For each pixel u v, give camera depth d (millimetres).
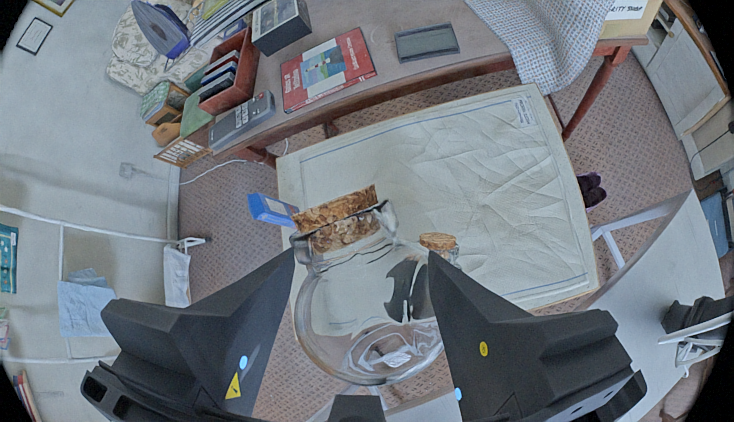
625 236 757
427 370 969
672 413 360
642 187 744
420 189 392
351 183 433
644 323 251
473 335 77
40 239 702
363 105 554
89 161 1076
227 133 536
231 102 560
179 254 1329
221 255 1461
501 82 1069
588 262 284
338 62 476
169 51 722
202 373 54
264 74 568
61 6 628
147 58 1183
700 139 494
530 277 314
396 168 411
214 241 1502
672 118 624
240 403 71
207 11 660
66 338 611
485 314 72
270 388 1198
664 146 697
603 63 426
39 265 667
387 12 480
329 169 452
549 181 325
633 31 262
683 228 239
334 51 486
